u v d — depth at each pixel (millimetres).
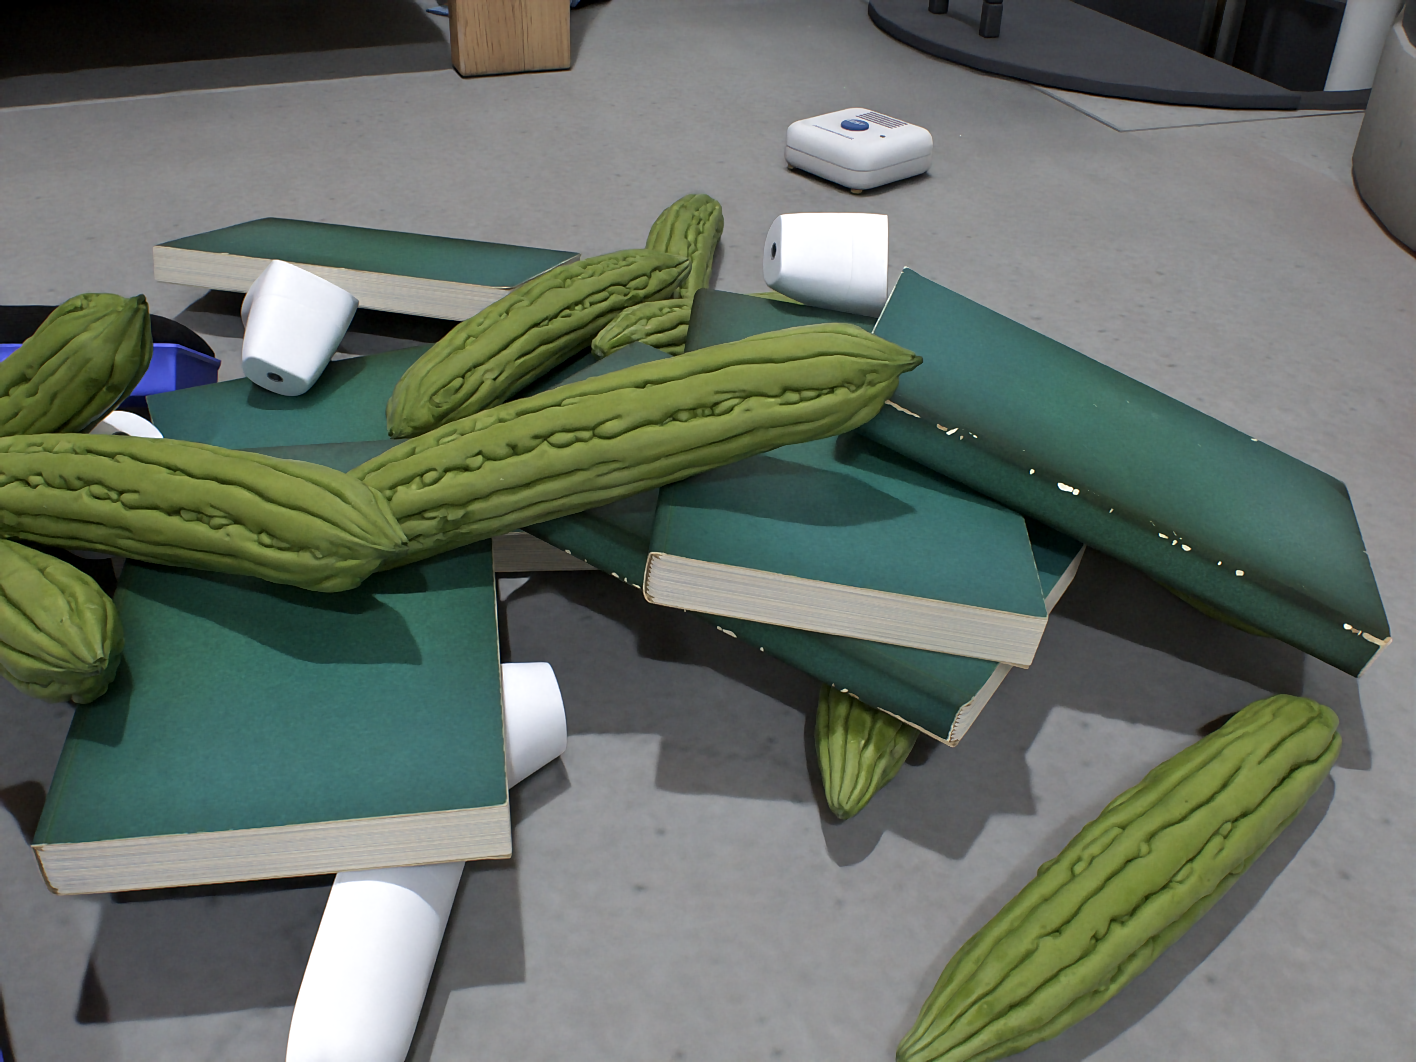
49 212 772
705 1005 337
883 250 496
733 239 763
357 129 911
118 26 1137
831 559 369
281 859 313
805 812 394
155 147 872
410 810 312
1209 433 471
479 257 660
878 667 363
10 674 340
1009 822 393
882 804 398
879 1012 337
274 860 313
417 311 608
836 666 370
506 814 317
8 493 385
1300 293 727
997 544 389
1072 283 726
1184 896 332
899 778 407
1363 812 400
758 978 345
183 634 365
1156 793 353
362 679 352
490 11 997
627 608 474
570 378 467
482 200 803
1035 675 449
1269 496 444
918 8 1199
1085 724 430
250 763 324
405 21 1167
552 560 484
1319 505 455
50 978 336
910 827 390
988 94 1028
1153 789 354
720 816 392
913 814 395
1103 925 321
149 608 375
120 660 355
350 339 643
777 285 498
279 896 362
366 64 1048
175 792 315
